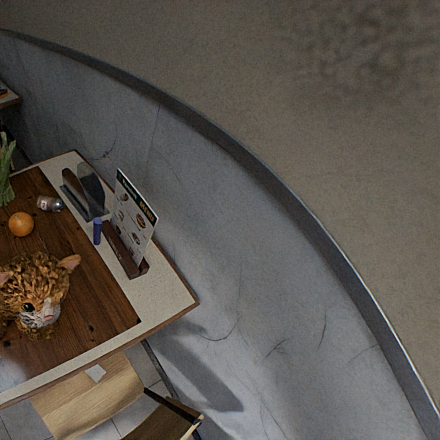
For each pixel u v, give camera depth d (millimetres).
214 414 726
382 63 72
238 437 602
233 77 190
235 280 400
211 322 544
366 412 189
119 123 472
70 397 753
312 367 276
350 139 122
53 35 436
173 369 960
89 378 772
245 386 490
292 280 271
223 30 157
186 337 717
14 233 590
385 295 145
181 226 487
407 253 114
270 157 216
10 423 1126
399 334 138
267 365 390
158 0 185
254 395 463
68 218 637
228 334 491
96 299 551
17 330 534
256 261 329
